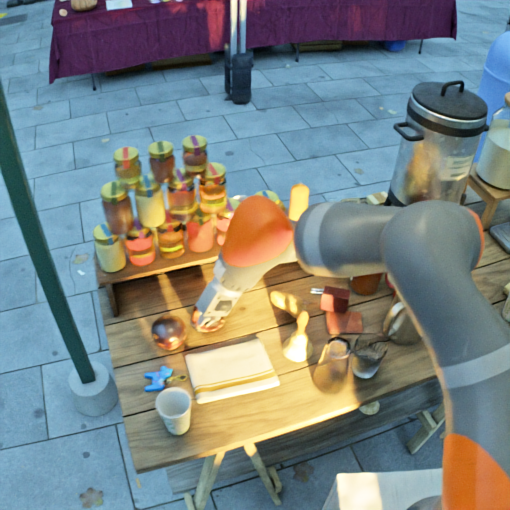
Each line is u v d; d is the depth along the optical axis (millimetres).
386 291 1499
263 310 1434
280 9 4265
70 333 1747
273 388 1247
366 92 4377
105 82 4425
